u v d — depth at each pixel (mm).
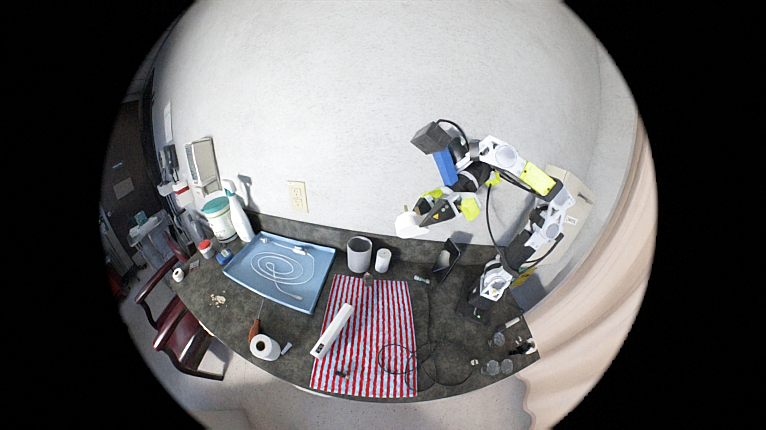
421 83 260
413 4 131
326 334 240
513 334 229
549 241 181
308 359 196
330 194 427
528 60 143
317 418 260
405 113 302
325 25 176
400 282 425
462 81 240
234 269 333
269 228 506
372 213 448
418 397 140
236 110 290
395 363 213
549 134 240
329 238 491
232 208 387
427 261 510
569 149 233
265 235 511
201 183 334
